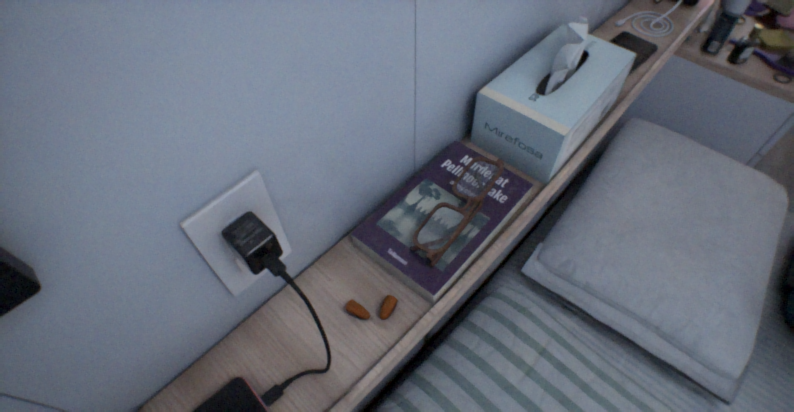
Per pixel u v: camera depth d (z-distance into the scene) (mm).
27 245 211
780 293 842
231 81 257
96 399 311
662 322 723
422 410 628
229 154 288
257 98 280
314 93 317
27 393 260
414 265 419
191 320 351
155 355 338
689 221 859
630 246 798
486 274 880
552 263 823
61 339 258
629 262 777
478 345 694
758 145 1054
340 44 309
